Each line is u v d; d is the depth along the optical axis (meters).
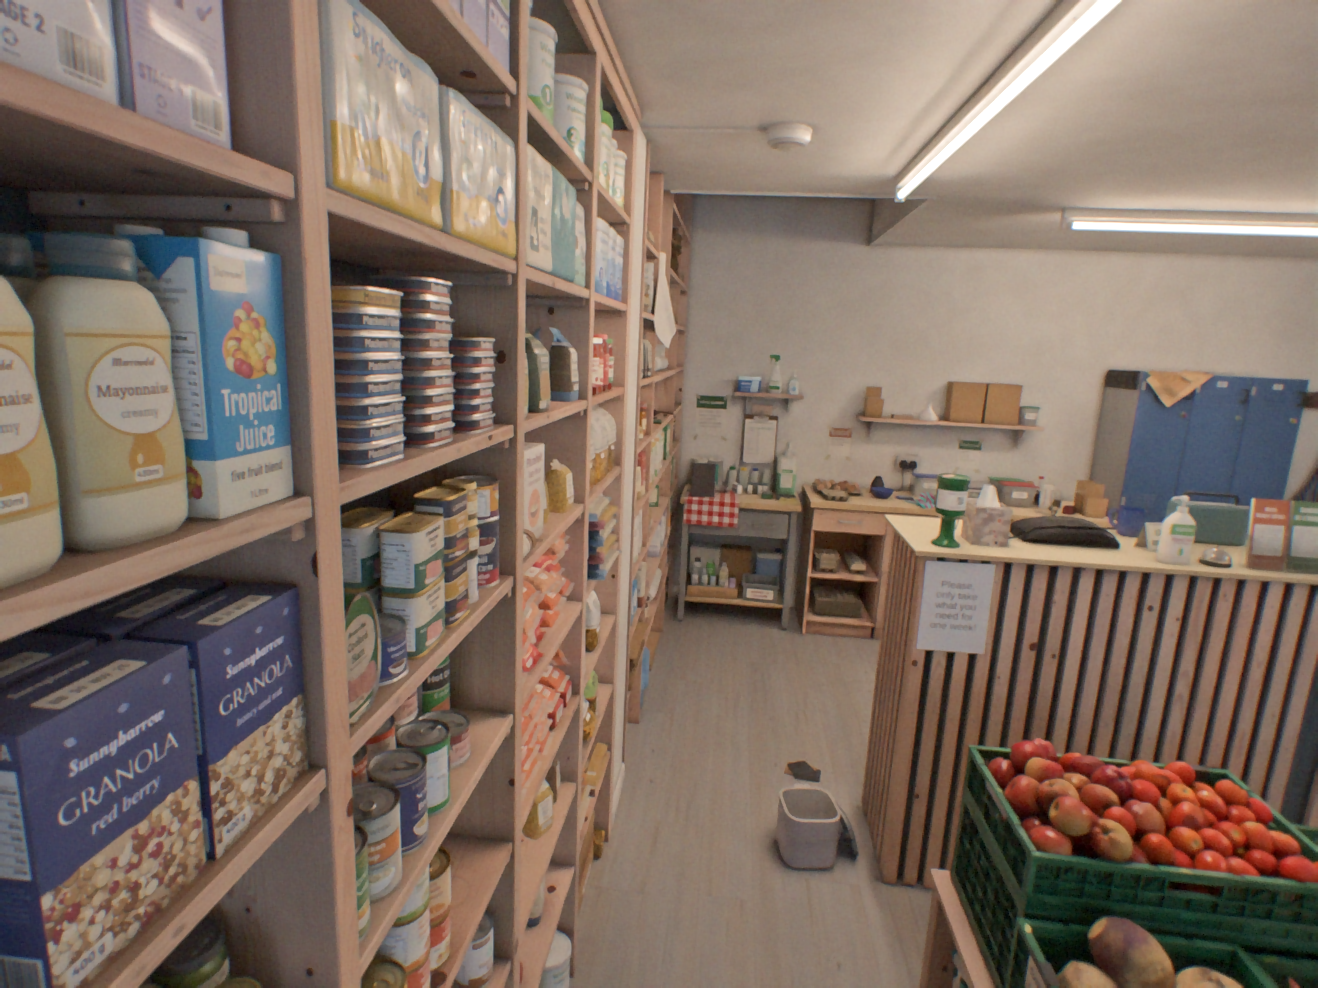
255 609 0.574
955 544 2.293
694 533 5.173
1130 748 2.311
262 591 0.613
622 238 2.233
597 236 1.826
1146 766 1.612
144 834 0.476
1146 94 1.890
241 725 0.564
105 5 0.403
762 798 2.956
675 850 2.629
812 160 2.692
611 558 2.163
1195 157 2.433
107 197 0.569
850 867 2.583
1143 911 1.386
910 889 2.489
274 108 0.559
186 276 0.493
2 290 0.363
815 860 2.545
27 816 0.395
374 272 1.139
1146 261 4.505
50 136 0.401
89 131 0.390
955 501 2.254
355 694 0.749
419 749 0.978
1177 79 1.783
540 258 1.259
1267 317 4.489
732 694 3.832
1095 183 2.844
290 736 0.632
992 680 2.340
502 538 1.226
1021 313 4.645
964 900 1.738
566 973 1.974
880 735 2.704
